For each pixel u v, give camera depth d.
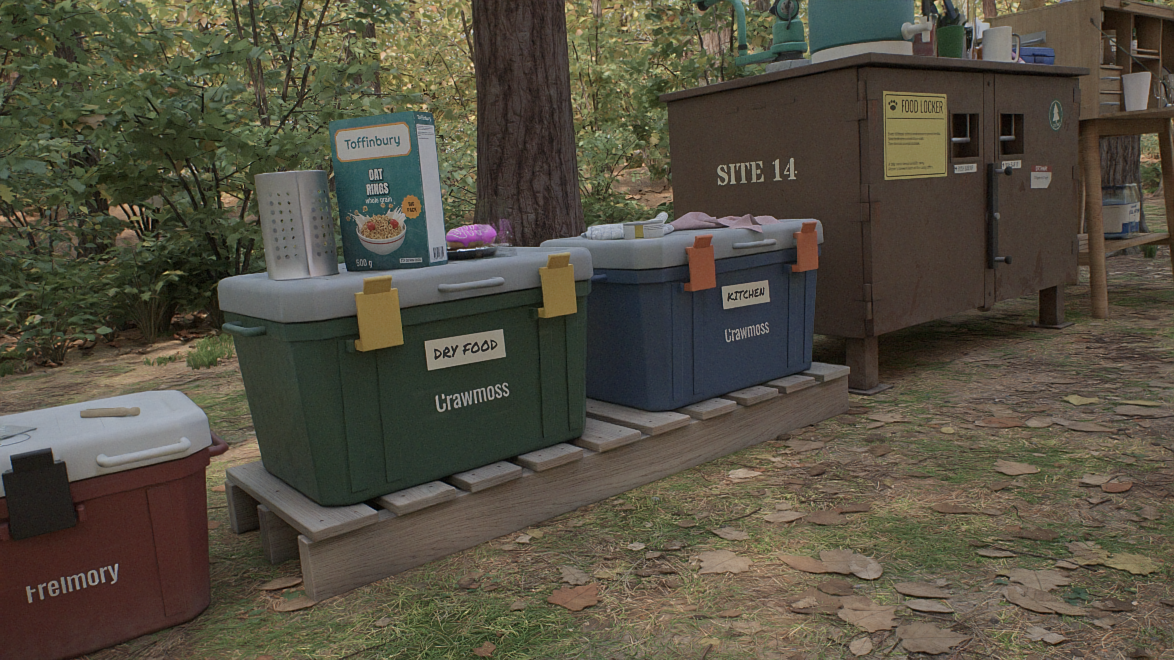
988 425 1.886
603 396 1.885
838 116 2.163
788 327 1.969
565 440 1.604
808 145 2.247
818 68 2.167
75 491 1.122
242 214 4.516
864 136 2.118
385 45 31.590
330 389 1.296
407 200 1.455
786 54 2.566
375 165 1.466
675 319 1.733
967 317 3.244
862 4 2.142
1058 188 2.778
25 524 1.069
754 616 1.136
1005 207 2.567
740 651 1.056
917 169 2.255
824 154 2.213
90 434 1.132
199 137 4.171
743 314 1.867
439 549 1.401
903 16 2.164
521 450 1.540
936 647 1.024
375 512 1.314
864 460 1.716
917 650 1.021
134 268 4.511
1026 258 2.675
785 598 1.175
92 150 9.717
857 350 2.244
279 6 10.997
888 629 1.071
